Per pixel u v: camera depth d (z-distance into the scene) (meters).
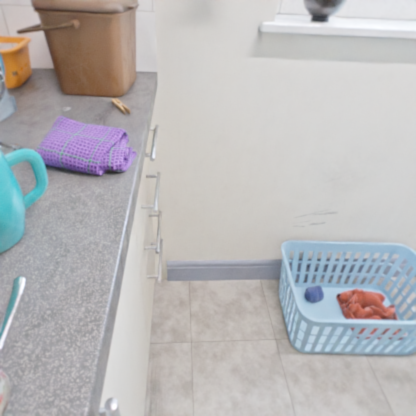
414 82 0.978
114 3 0.607
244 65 0.918
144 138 0.573
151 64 0.894
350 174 1.170
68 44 0.651
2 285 0.297
